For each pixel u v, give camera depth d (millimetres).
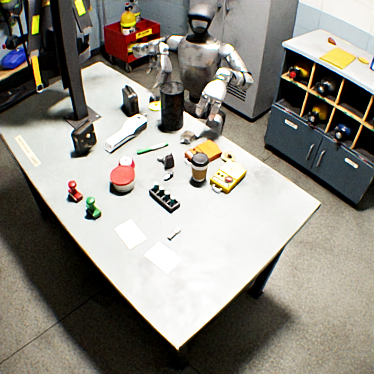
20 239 1997
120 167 1212
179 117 1380
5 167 2427
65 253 1961
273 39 2292
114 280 974
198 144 1386
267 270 1583
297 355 1581
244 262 1034
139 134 1416
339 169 2161
